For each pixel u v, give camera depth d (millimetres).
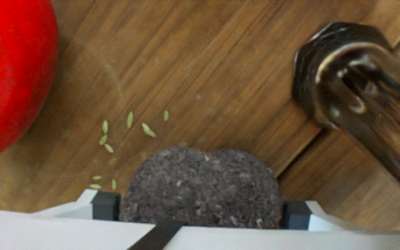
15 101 119
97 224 108
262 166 156
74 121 178
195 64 165
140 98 172
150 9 158
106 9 159
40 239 96
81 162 185
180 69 167
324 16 155
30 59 118
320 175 181
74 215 136
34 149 184
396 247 100
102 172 187
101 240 98
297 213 146
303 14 155
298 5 154
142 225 110
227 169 149
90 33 163
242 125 174
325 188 184
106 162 185
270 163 180
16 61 114
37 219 107
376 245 101
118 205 156
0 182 193
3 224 101
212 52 163
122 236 102
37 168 188
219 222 136
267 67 164
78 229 103
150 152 181
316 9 154
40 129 180
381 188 182
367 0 151
